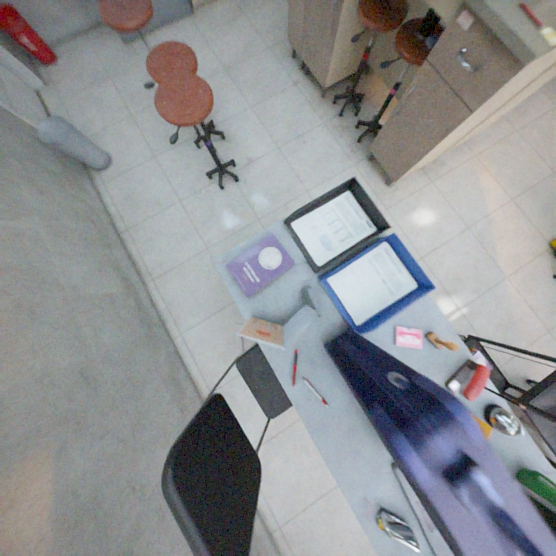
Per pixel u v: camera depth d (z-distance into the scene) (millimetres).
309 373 514
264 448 1158
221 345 1245
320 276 553
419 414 202
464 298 1295
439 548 445
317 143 1464
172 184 1409
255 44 1598
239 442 554
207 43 1597
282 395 779
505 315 1280
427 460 183
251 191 1404
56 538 472
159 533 655
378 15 960
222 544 369
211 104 828
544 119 1503
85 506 541
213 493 411
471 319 1275
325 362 518
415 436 190
